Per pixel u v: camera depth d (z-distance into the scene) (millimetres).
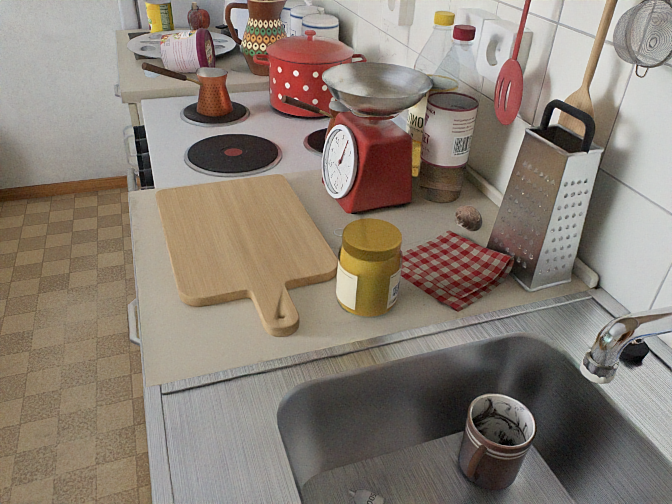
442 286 756
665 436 574
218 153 1102
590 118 652
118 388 1675
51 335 1845
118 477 1436
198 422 562
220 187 931
